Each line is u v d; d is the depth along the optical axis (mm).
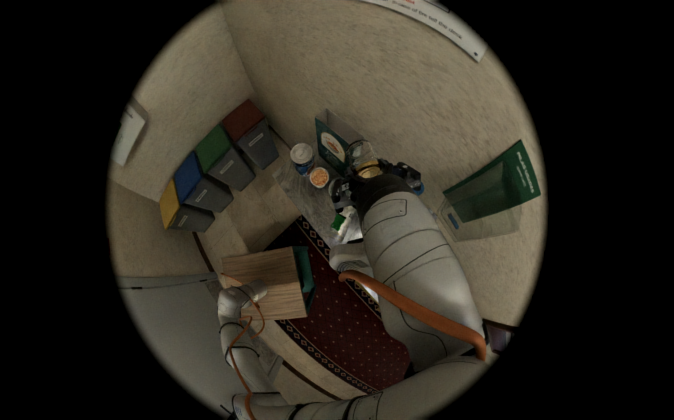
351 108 439
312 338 1204
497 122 114
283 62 489
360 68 291
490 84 82
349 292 1304
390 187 149
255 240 1415
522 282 124
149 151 603
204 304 896
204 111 882
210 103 875
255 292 592
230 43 571
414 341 74
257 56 579
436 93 195
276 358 1087
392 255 100
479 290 358
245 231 1434
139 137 432
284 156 1595
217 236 1424
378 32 173
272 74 642
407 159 399
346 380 1062
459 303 57
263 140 1221
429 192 400
